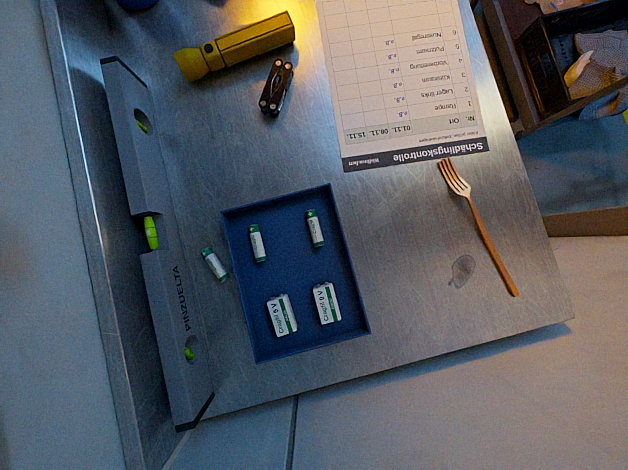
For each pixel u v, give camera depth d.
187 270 0.309
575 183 1.228
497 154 0.319
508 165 0.318
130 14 0.336
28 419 0.162
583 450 0.178
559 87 0.947
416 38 0.332
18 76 0.214
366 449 0.225
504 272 0.303
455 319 0.303
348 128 0.322
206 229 0.313
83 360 0.207
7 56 0.209
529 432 0.202
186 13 0.336
